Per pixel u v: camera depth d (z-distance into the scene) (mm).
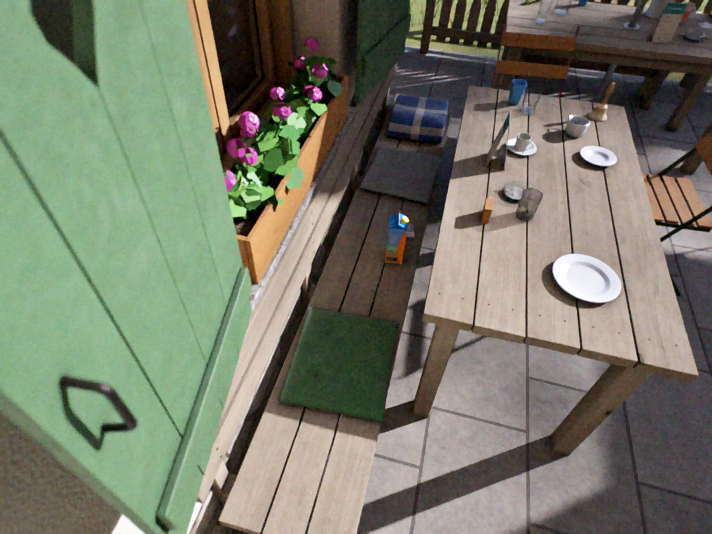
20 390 363
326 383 1468
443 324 1364
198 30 1163
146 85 514
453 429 1893
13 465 593
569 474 1793
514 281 1449
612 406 1532
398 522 1657
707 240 2725
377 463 1791
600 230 1626
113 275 477
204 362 777
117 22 451
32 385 375
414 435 1870
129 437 542
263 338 1319
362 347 1564
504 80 3030
